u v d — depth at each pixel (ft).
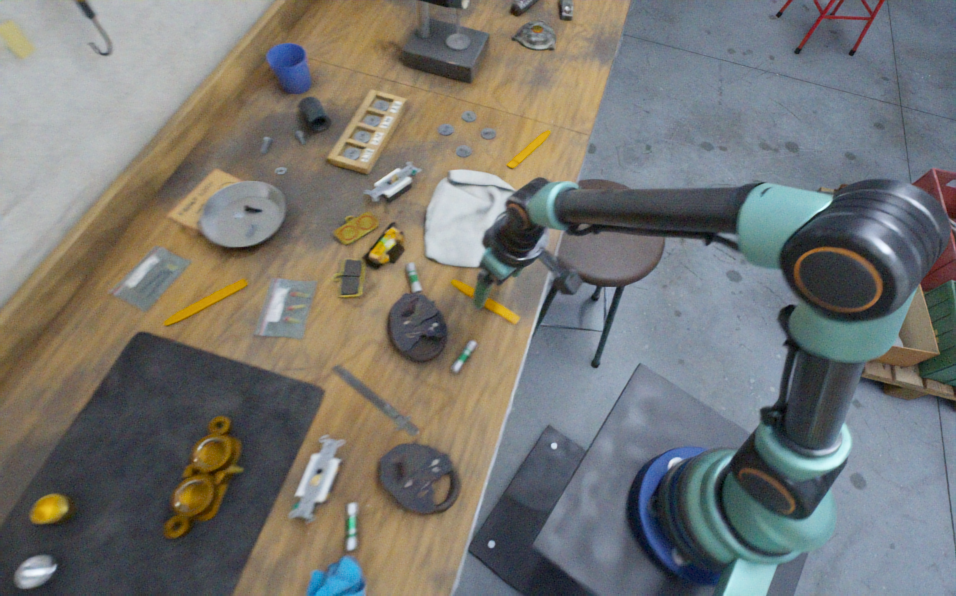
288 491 2.077
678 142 7.287
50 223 2.274
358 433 2.206
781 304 6.104
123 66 2.391
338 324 2.443
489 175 2.901
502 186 2.863
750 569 1.724
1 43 1.877
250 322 2.417
